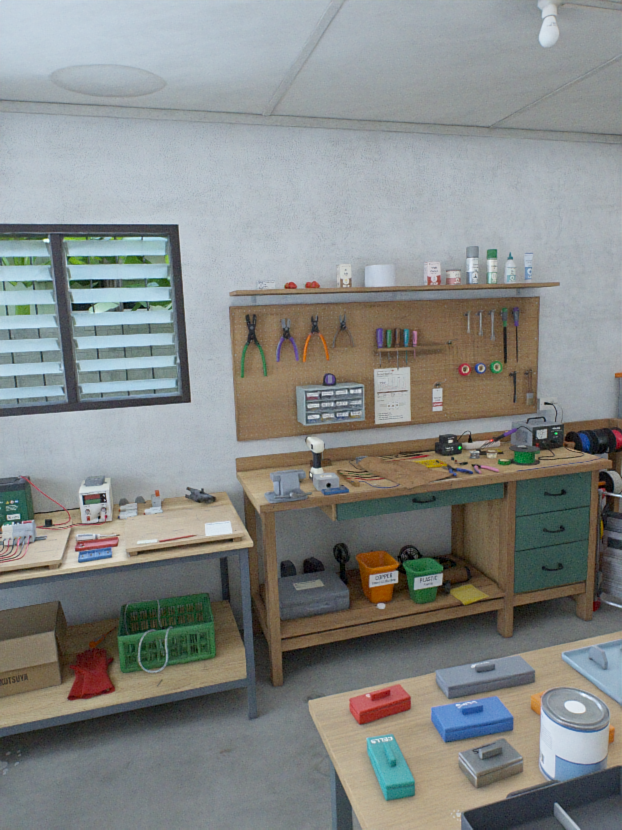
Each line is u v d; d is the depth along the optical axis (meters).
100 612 2.949
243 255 2.881
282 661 2.867
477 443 3.308
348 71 2.336
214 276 2.857
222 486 3.027
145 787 2.120
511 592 2.961
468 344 3.273
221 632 2.772
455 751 1.083
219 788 2.103
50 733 2.421
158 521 2.504
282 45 2.090
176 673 2.462
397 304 3.119
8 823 1.987
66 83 2.345
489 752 1.023
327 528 3.228
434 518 3.408
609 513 3.156
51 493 2.798
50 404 2.750
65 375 2.756
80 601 2.913
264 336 2.947
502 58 2.268
